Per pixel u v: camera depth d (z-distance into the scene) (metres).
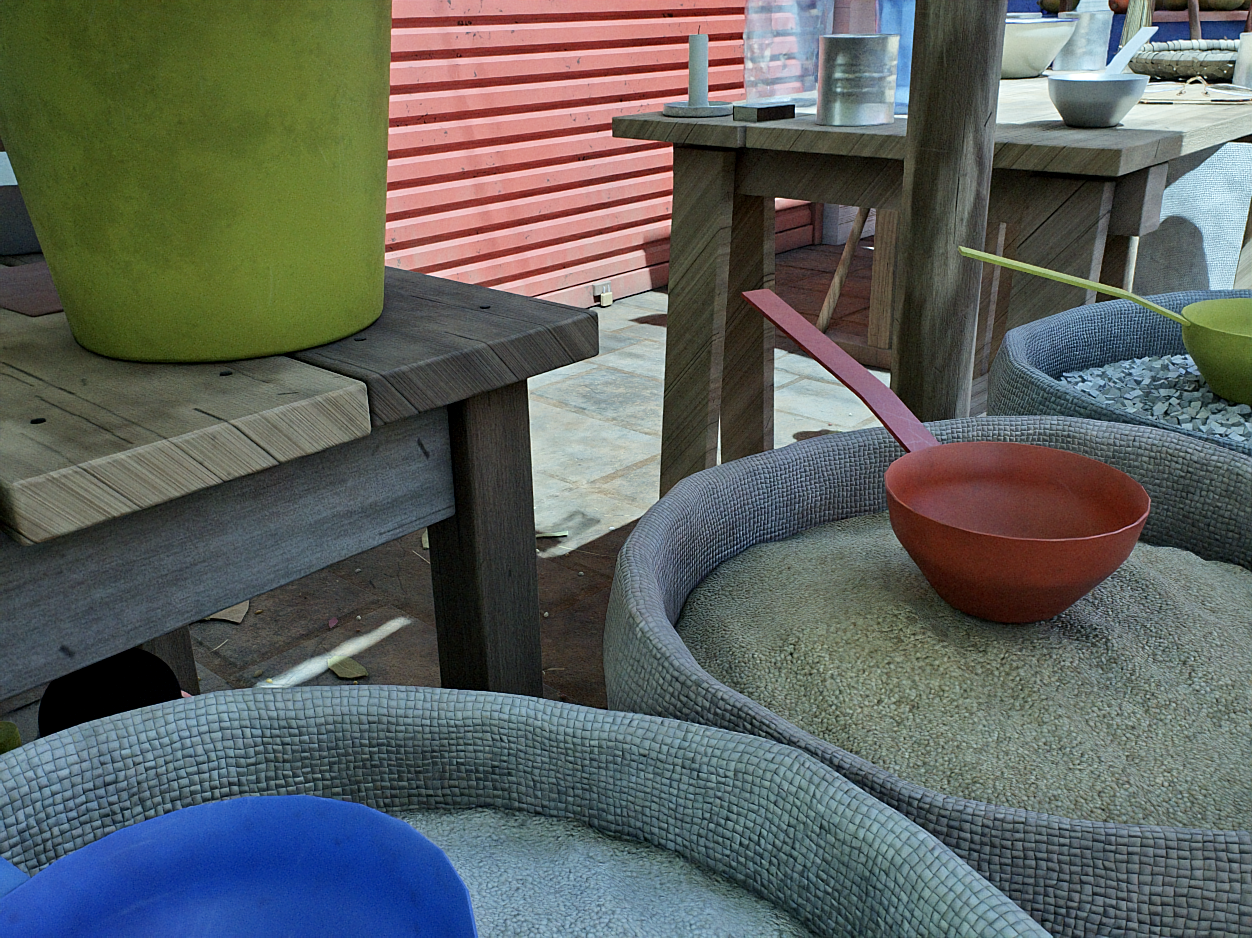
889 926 0.246
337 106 0.570
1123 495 0.398
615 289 3.564
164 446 0.488
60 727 0.758
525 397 0.697
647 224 3.635
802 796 0.267
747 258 1.368
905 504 0.379
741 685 0.384
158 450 0.487
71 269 0.579
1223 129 1.079
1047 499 0.424
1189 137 1.017
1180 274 1.836
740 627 0.411
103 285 0.573
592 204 3.416
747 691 0.380
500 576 0.718
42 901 0.200
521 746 0.304
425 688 0.310
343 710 0.304
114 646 0.555
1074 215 1.014
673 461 1.398
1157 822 0.311
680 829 0.290
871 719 0.357
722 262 1.295
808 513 0.509
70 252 0.573
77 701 0.768
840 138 1.081
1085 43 1.722
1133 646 0.378
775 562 0.453
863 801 0.258
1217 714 0.353
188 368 0.583
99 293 0.577
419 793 0.311
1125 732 0.346
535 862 0.283
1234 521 0.468
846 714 0.360
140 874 0.212
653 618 0.354
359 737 0.305
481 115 3.045
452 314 0.675
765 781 0.275
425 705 0.306
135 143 0.533
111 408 0.527
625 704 0.353
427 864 0.205
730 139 1.157
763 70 3.863
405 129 2.872
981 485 0.432
